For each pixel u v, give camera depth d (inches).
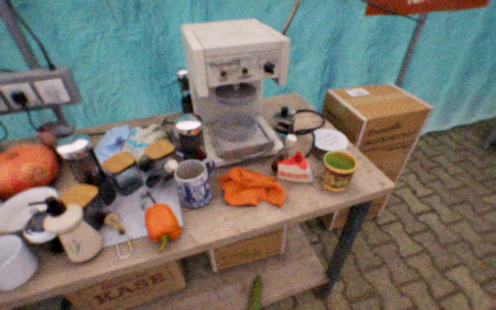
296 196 27.67
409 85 72.03
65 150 21.32
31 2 35.87
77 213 19.65
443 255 55.41
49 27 38.25
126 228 24.33
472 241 58.03
